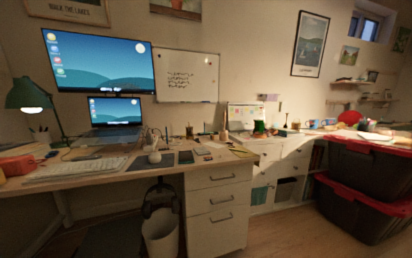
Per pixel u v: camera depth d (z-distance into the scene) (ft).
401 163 2.339
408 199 2.735
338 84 5.416
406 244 2.996
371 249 2.892
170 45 3.345
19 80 1.656
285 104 4.725
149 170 1.725
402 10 5.485
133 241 2.818
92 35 2.305
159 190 1.781
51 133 3.065
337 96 5.567
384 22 5.750
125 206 3.954
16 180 1.497
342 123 5.112
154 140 2.829
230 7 3.544
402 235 3.204
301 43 4.402
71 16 2.692
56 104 2.969
